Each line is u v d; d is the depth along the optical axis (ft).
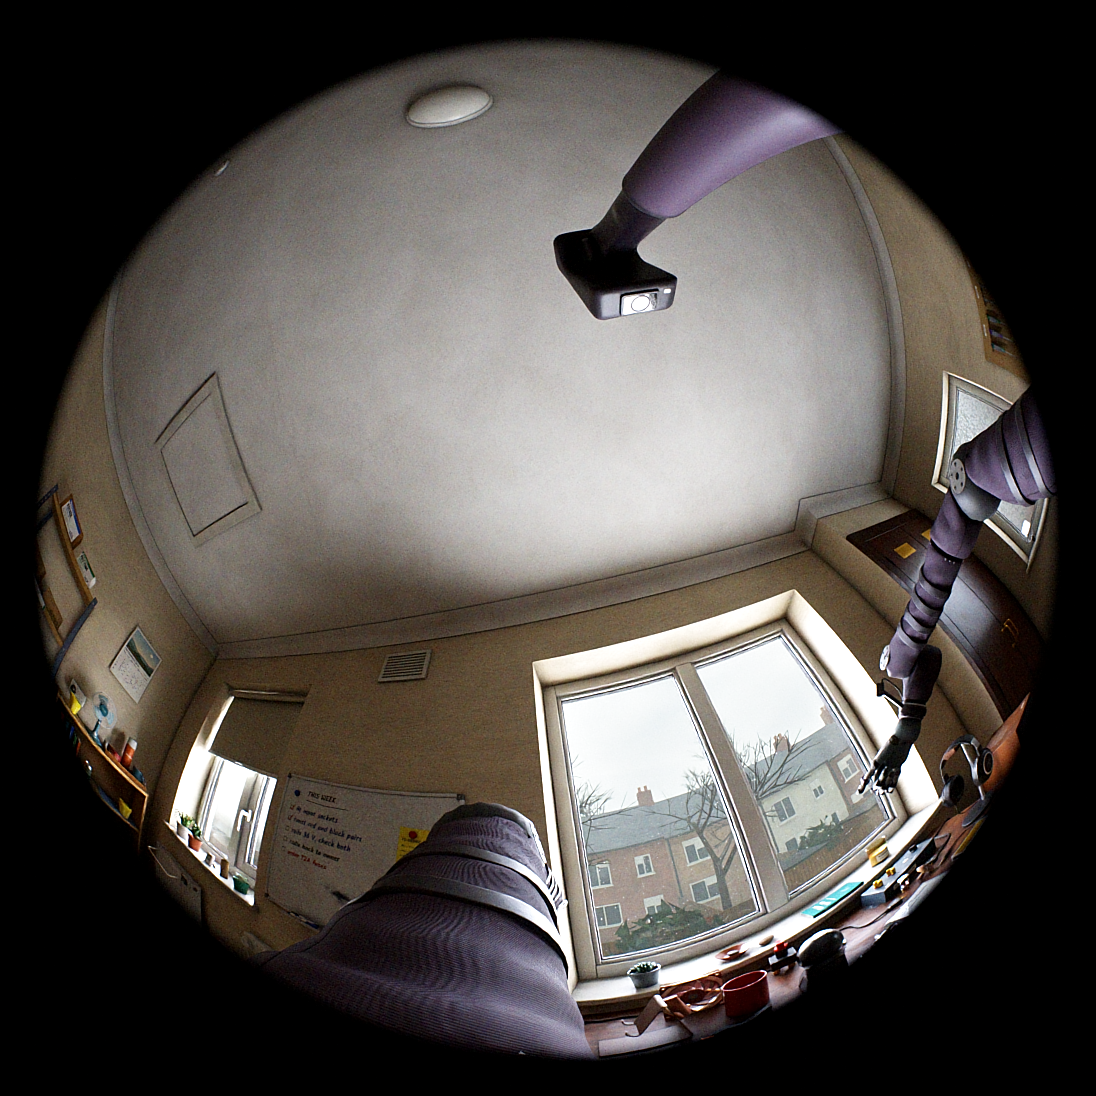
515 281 2.461
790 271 2.215
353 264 2.034
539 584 4.421
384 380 2.844
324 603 4.280
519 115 1.019
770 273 2.292
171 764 1.792
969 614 1.266
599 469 3.642
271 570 3.864
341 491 3.423
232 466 2.910
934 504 2.727
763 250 2.110
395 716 3.327
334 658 4.357
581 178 1.742
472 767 2.691
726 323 2.743
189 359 1.856
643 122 1.036
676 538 4.242
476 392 3.060
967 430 1.546
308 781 2.405
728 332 2.803
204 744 2.704
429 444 3.292
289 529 3.570
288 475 3.188
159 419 2.067
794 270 2.192
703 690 3.496
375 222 1.783
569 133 1.274
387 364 2.758
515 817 0.627
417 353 2.752
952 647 1.303
